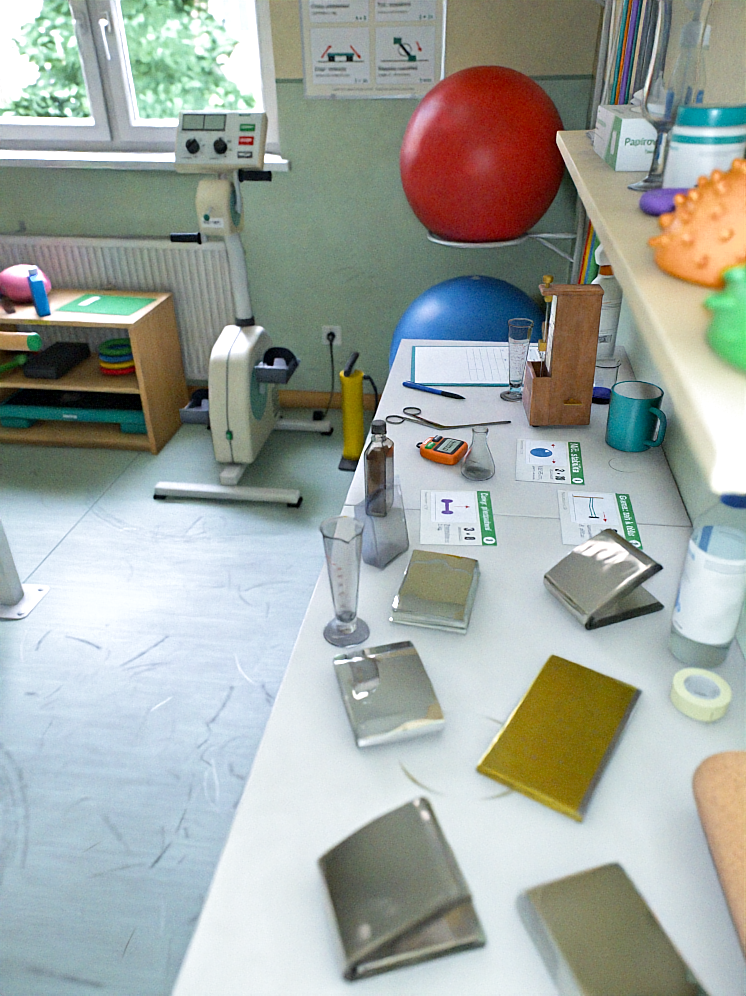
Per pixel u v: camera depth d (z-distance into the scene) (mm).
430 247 3119
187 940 1460
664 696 805
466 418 1402
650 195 753
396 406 1453
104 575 2454
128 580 2429
